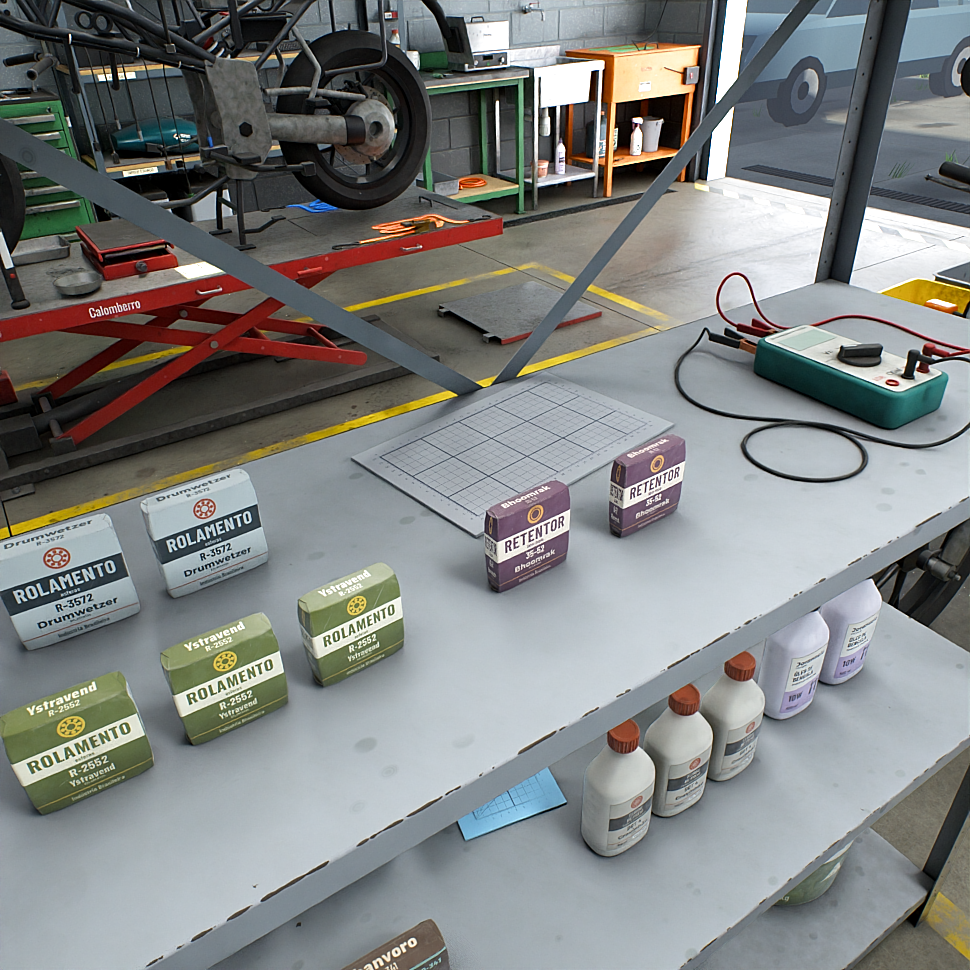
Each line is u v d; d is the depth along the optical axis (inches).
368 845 17.33
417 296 165.61
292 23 106.65
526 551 23.62
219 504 23.54
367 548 25.94
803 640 39.88
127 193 24.63
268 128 110.08
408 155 126.95
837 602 42.22
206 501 23.26
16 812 18.10
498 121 223.35
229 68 104.28
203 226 127.56
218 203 121.03
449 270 179.24
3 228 102.19
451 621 22.91
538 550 23.94
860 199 43.34
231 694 19.28
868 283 163.36
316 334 138.13
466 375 132.67
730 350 38.14
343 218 129.10
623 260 181.24
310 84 113.55
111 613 23.13
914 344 38.03
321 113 198.15
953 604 82.48
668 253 184.49
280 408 123.31
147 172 164.81
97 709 17.42
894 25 39.12
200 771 18.86
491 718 19.90
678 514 26.98
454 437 31.69
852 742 41.31
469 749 19.14
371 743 19.38
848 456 29.75
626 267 177.01
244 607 23.71
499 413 33.28
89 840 17.44
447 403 34.44
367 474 29.77
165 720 20.19
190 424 116.93
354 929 34.06
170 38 99.35
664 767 36.08
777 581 23.93
